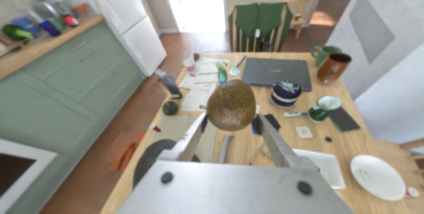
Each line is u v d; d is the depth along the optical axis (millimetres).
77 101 1235
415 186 560
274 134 123
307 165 79
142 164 357
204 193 59
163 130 563
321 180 63
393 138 878
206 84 704
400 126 789
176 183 64
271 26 1001
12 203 907
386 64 615
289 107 549
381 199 343
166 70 2120
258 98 600
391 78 613
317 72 599
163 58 2269
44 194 1126
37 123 1015
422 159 969
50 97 1064
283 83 520
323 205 52
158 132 550
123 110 1698
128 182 454
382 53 653
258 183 63
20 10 1211
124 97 1772
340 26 1177
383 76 618
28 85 952
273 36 1106
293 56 751
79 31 1172
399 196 314
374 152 409
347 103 525
